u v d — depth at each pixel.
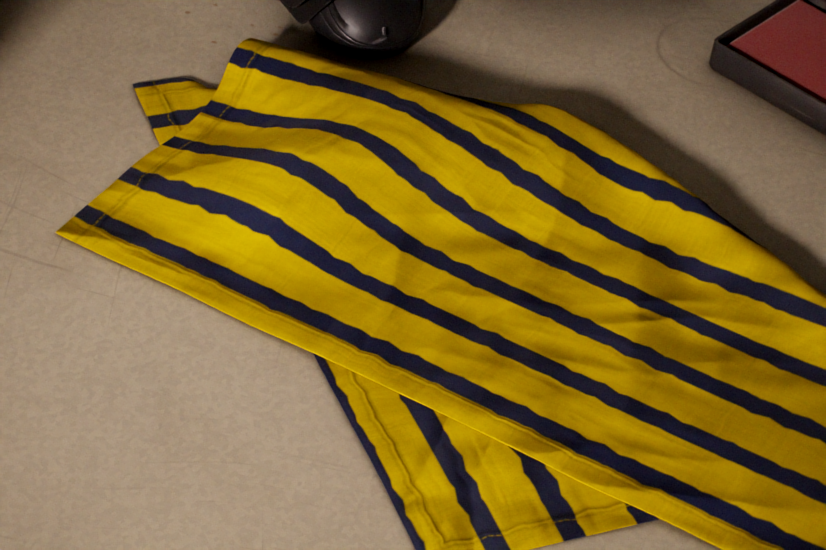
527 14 1.032
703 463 0.813
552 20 1.030
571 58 1.008
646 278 0.890
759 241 0.921
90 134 0.925
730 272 0.893
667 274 0.894
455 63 0.995
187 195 0.888
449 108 0.928
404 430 0.810
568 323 0.864
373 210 0.890
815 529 0.795
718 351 0.861
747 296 0.885
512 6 1.035
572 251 0.898
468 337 0.851
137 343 0.832
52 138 0.921
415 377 0.831
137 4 1.002
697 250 0.902
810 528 0.795
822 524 0.798
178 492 0.776
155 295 0.853
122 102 0.945
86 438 0.791
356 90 0.929
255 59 0.950
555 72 0.998
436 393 0.825
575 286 0.882
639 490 0.799
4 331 0.829
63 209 0.886
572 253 0.897
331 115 0.917
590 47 1.017
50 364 0.818
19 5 0.991
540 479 0.799
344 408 0.815
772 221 0.932
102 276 0.858
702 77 1.008
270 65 0.947
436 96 0.934
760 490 0.806
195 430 0.800
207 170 0.894
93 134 0.926
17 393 0.805
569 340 0.856
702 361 0.856
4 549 0.748
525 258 0.891
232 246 0.874
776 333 0.872
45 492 0.769
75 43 0.974
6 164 0.904
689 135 0.973
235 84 0.947
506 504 0.788
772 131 0.982
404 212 0.895
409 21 0.984
